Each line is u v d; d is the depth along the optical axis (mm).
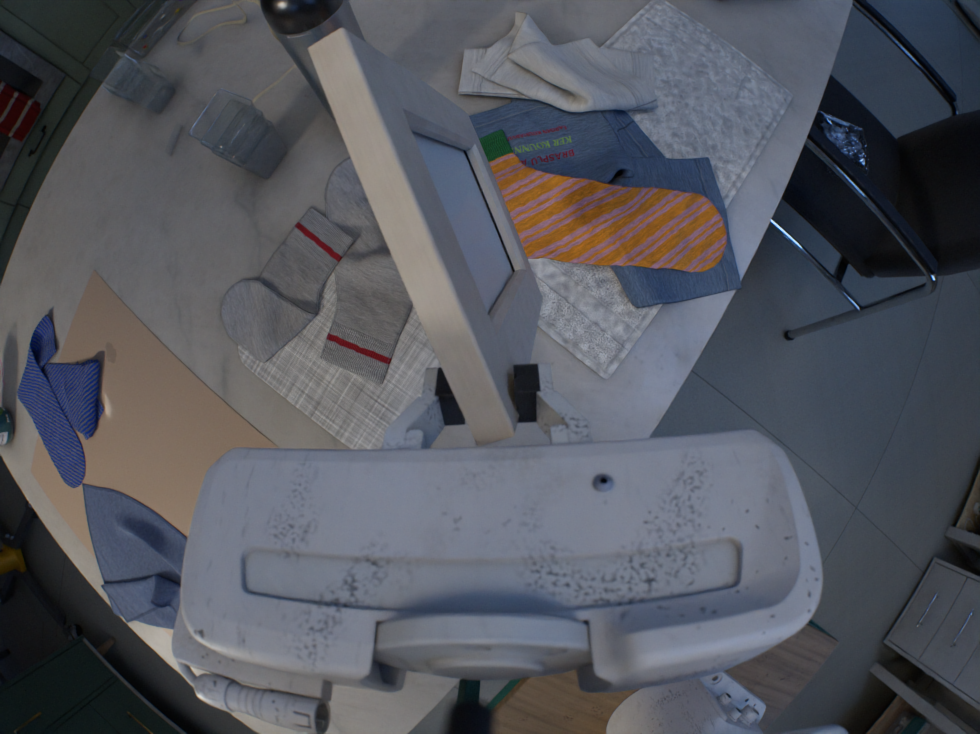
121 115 460
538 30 429
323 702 100
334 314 449
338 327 448
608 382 449
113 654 1228
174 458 454
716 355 1202
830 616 1191
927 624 998
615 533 117
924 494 1186
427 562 117
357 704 451
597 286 445
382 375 448
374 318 448
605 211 420
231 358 454
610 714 413
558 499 126
